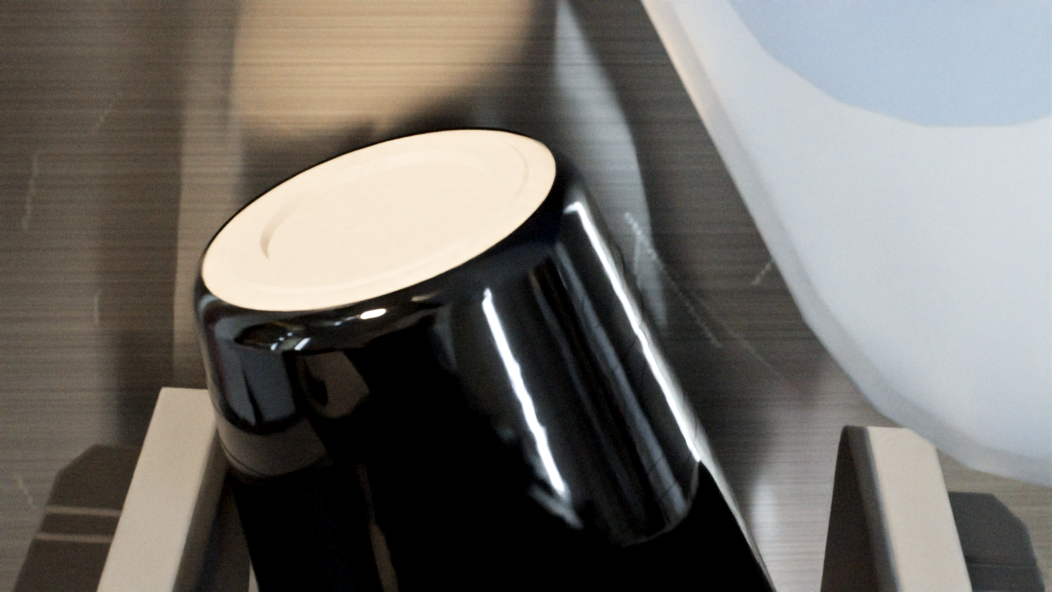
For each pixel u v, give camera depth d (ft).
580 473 0.605
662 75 0.665
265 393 0.598
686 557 0.629
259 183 0.670
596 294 0.608
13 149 0.657
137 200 0.669
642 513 0.617
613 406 0.610
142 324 0.690
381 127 0.665
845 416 0.731
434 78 0.659
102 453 0.674
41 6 0.636
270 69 0.652
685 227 0.691
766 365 0.719
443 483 0.595
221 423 0.622
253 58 0.650
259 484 0.615
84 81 0.649
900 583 0.614
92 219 0.671
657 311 0.705
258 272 0.607
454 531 0.599
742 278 0.702
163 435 0.658
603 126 0.671
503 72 0.660
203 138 0.661
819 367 0.721
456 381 0.587
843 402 0.729
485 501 0.597
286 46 0.649
